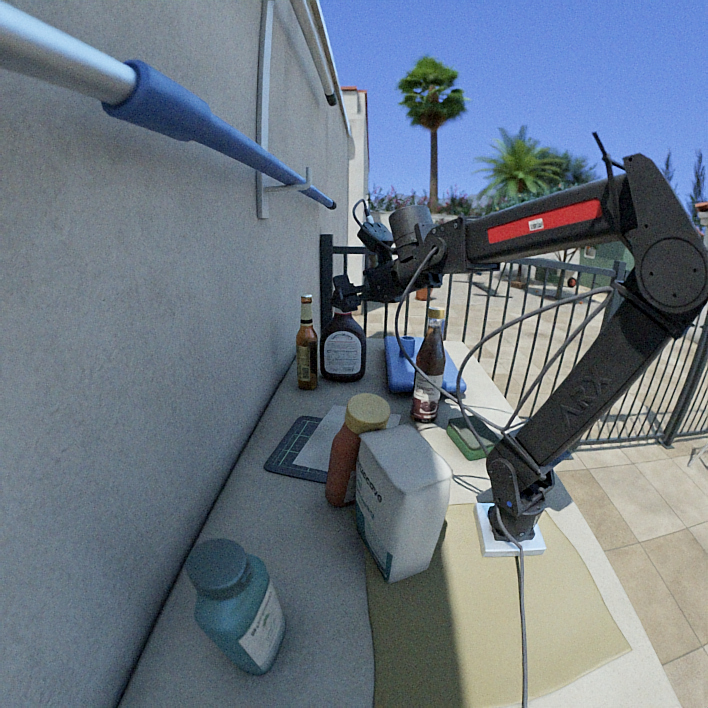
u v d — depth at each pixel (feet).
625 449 5.684
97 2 0.374
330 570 1.094
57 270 0.567
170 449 1.093
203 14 0.813
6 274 0.427
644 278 0.553
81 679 0.427
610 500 4.432
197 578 0.524
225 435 1.604
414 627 0.862
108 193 0.688
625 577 3.005
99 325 0.733
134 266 0.858
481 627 0.834
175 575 1.019
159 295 1.008
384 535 0.957
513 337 13.022
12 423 0.456
